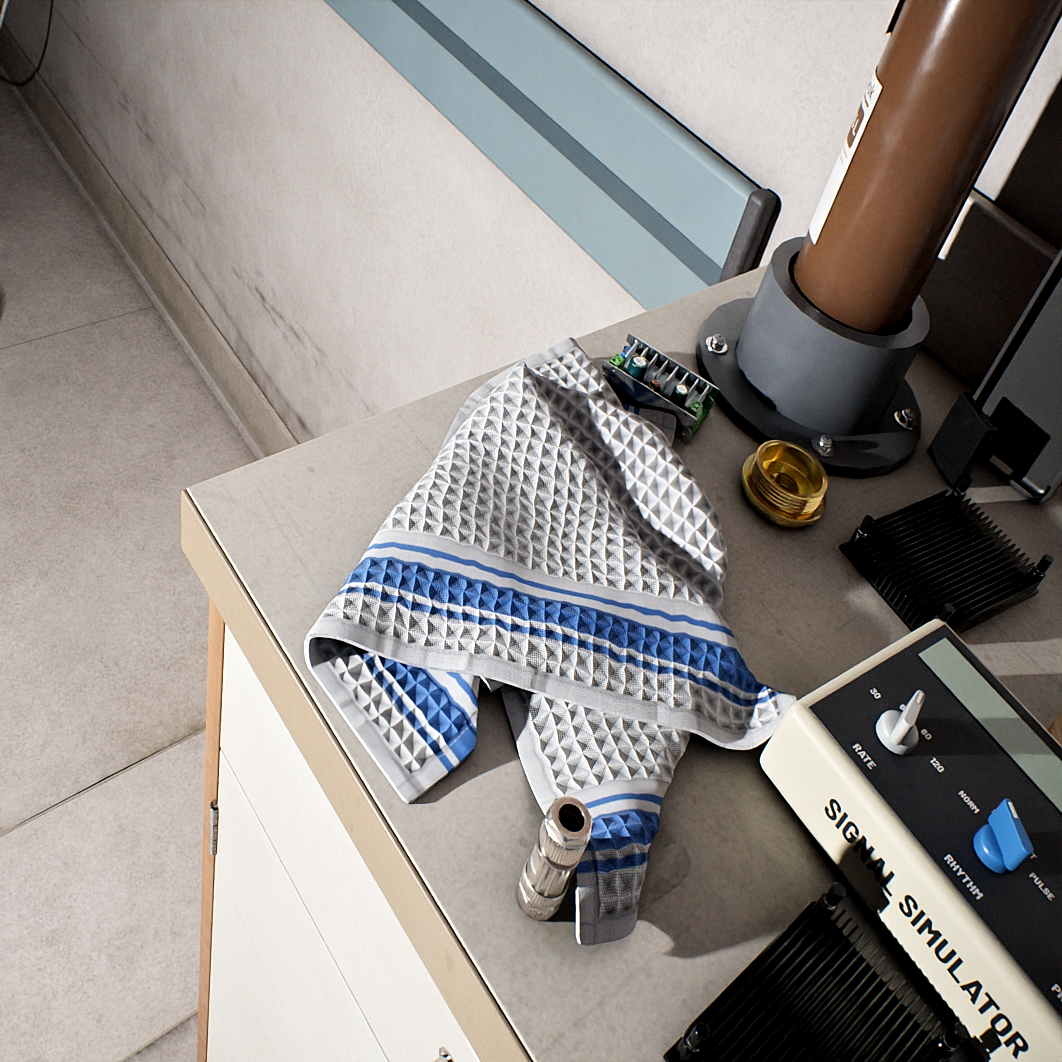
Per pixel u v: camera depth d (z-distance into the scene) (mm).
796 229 883
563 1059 414
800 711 485
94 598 1665
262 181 1657
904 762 474
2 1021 1252
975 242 743
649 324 753
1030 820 466
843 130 824
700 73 921
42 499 1774
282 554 553
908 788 465
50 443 1859
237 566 543
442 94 1191
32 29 2384
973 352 766
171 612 1674
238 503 571
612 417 618
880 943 472
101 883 1379
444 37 1160
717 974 448
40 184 2353
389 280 1428
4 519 1732
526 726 507
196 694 1587
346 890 581
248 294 1813
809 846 498
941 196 604
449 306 1329
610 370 683
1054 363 669
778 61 855
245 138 1665
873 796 461
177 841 1434
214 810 752
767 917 470
